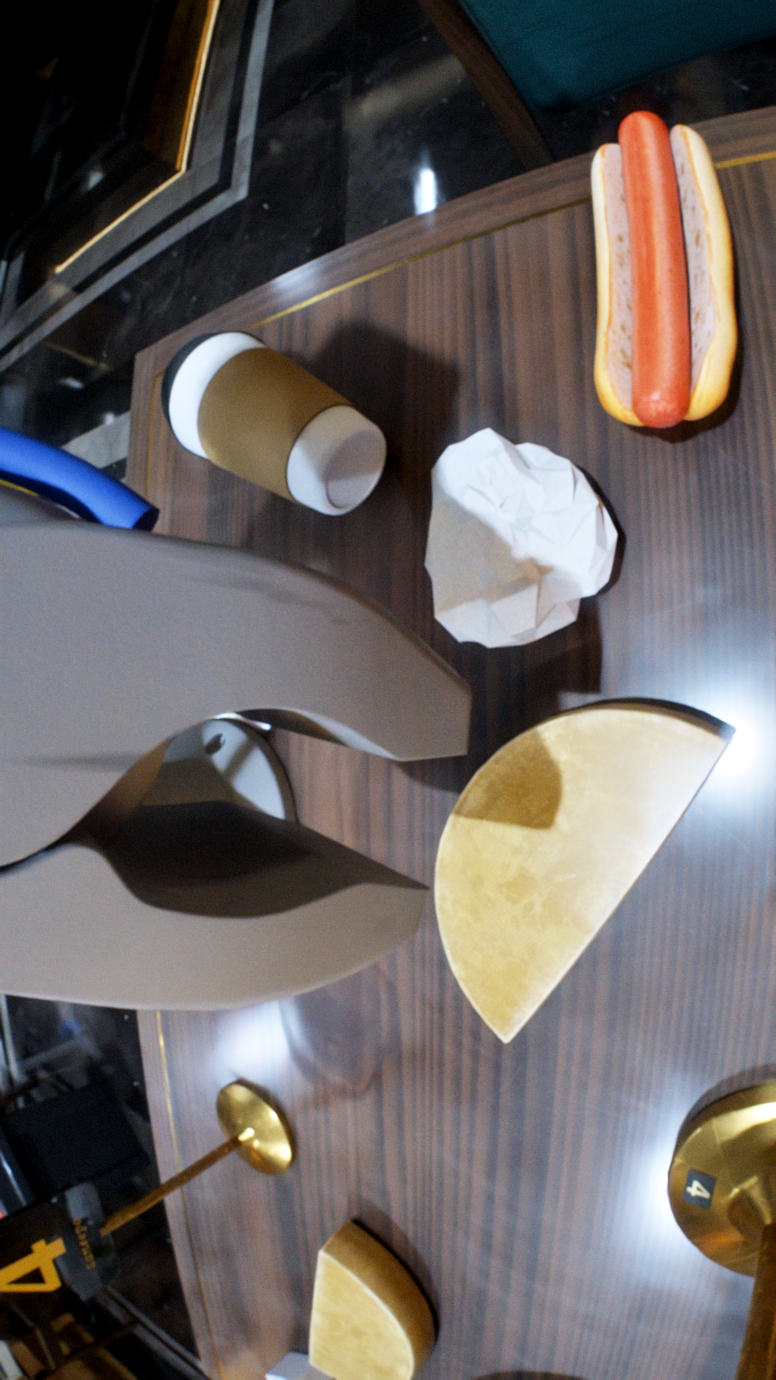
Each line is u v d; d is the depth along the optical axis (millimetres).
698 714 206
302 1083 306
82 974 78
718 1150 182
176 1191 379
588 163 222
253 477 267
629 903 218
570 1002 229
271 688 96
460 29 346
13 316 2245
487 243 249
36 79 1246
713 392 175
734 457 199
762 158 184
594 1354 210
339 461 246
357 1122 286
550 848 205
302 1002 305
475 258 253
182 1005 88
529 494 210
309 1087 304
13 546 71
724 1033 197
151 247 1674
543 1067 234
